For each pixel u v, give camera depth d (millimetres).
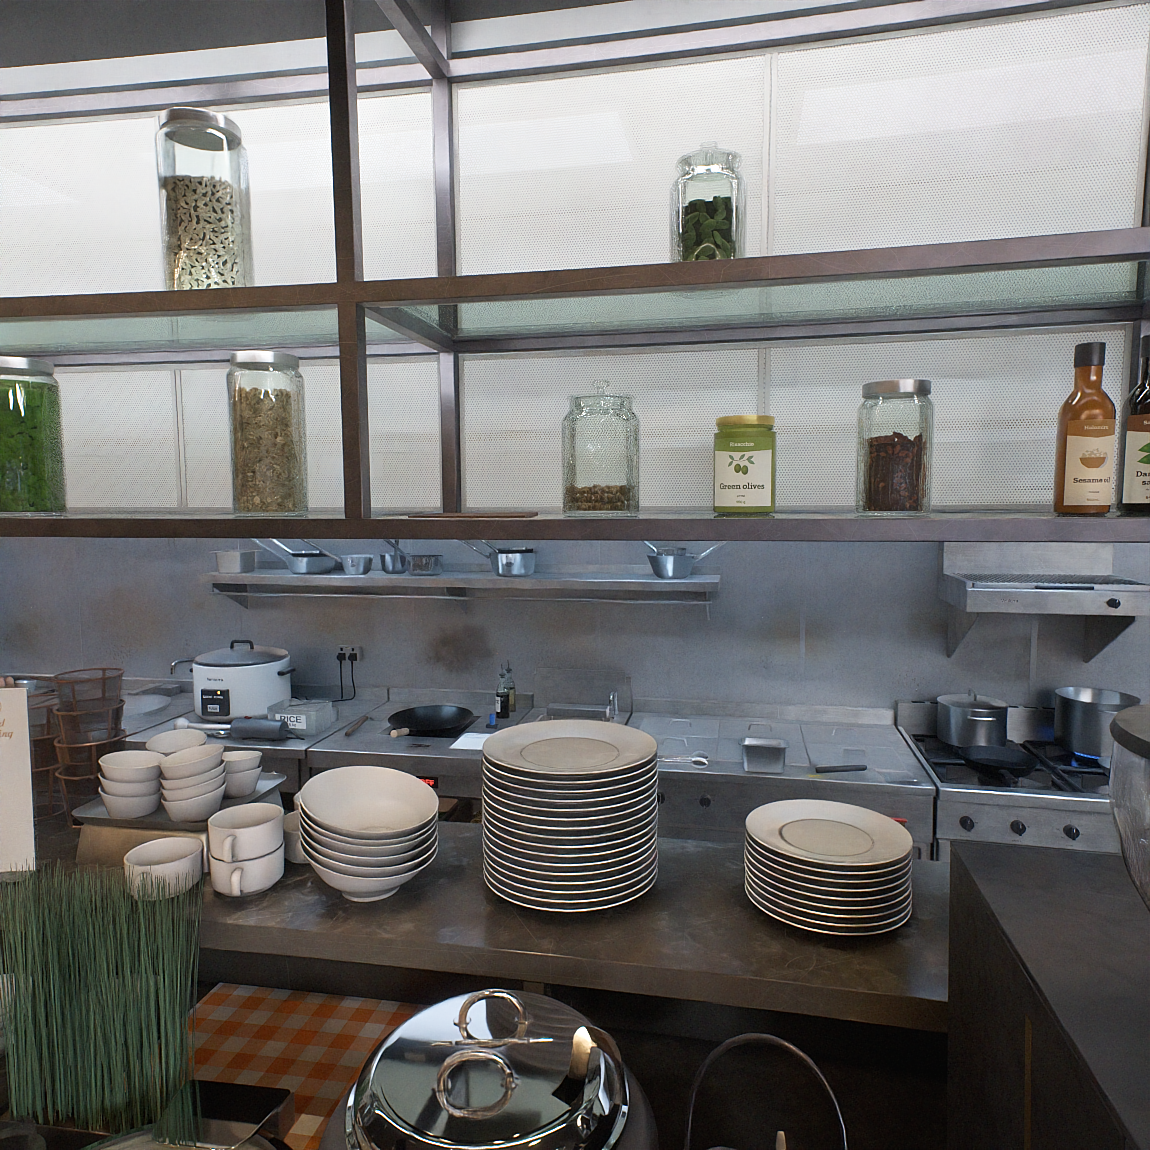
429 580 3586
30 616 4353
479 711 3741
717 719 3587
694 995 1063
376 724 3542
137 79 1716
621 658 3753
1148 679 3339
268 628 4092
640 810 1226
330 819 1289
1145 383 1189
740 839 2964
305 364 1660
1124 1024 637
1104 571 3249
